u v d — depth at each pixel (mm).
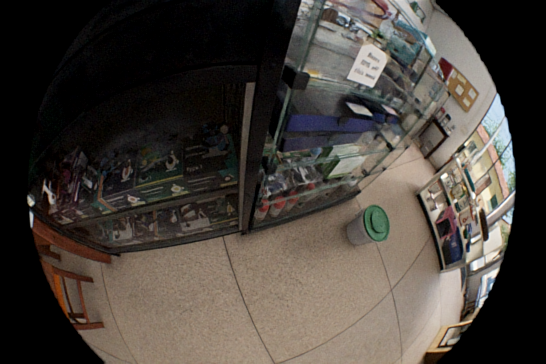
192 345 444
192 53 105
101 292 377
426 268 884
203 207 698
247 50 125
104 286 418
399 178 1415
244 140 249
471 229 970
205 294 647
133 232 530
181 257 720
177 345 412
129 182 279
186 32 82
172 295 590
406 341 447
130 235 506
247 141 254
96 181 254
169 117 469
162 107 420
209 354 435
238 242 836
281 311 668
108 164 246
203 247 780
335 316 669
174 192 362
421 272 859
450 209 948
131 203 315
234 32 101
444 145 1624
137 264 611
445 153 1639
